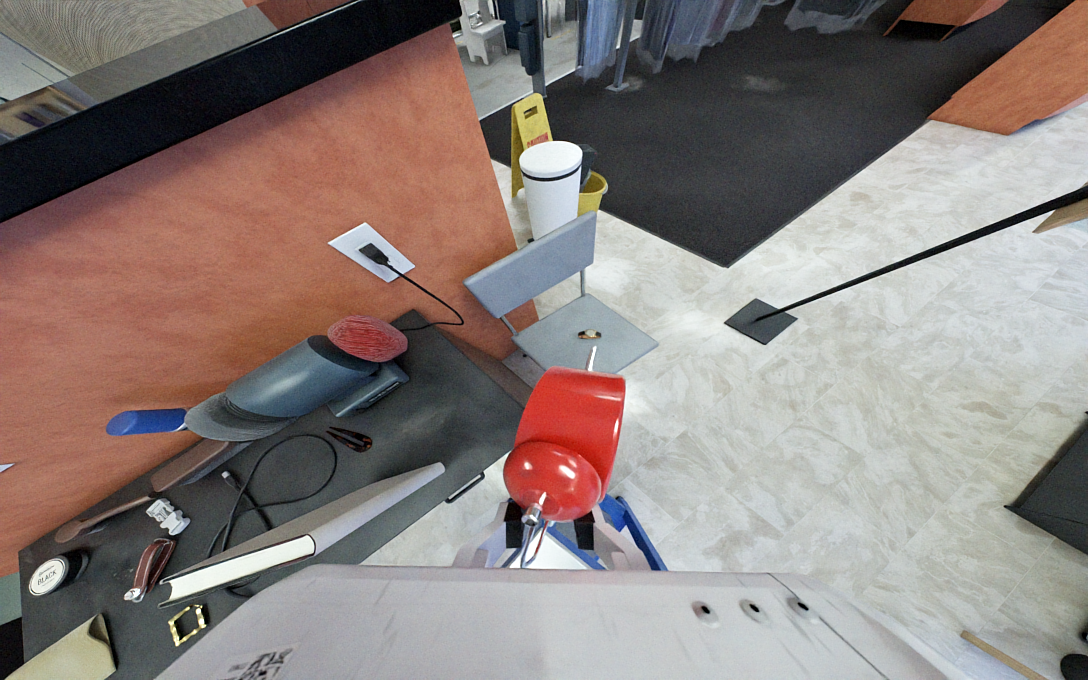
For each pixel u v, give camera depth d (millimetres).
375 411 447
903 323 1155
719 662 53
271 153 229
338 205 295
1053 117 1515
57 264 208
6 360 236
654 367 1209
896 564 854
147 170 197
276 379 305
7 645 491
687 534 949
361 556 363
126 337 276
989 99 1452
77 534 392
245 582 367
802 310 1233
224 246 263
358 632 60
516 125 1277
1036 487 888
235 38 181
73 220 196
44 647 365
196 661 54
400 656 55
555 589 70
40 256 200
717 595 68
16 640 499
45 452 324
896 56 1915
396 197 327
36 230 190
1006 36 1857
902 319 1162
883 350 1120
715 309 1288
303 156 244
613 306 1363
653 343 796
